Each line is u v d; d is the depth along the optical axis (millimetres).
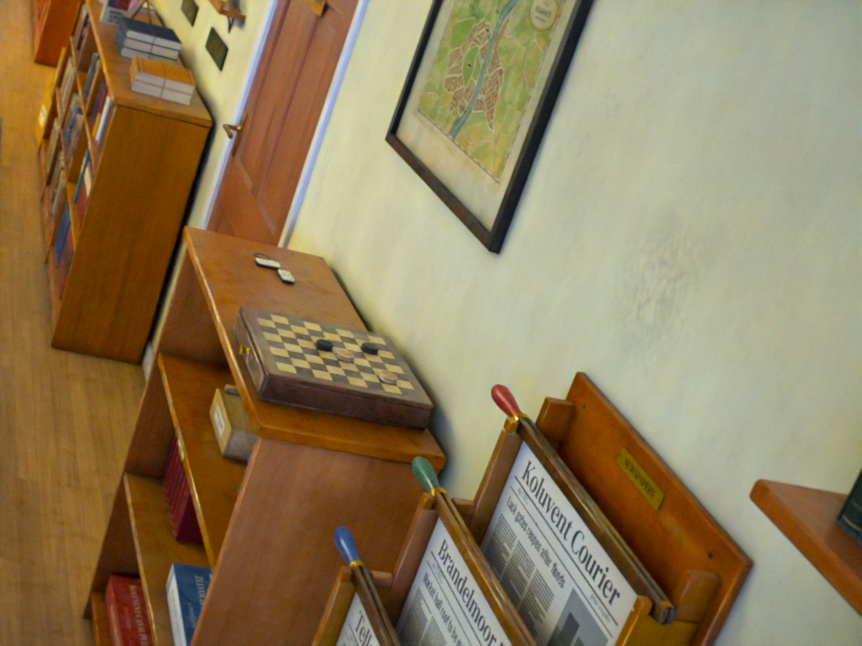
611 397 1853
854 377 1395
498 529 1908
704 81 1790
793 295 1522
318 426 2203
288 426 2163
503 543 1885
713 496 1586
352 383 2285
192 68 5287
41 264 5470
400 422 2312
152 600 2681
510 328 2188
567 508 1742
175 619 2596
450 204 2473
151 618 2624
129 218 4633
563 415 1906
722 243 1678
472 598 1759
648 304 1813
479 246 2367
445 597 1835
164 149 4569
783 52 1630
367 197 2978
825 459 1412
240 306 2461
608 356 1883
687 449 1658
